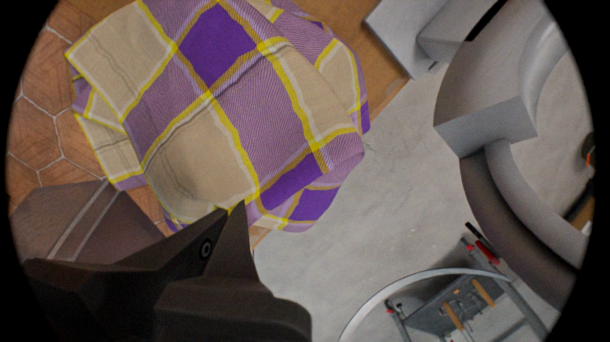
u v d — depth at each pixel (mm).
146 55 147
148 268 71
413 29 192
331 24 190
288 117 131
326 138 122
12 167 190
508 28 123
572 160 1599
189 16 132
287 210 163
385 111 1163
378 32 189
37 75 162
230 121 131
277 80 128
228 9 127
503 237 108
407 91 1133
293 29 151
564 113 1365
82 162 203
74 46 145
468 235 1741
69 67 162
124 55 149
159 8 139
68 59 145
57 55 160
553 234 87
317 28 159
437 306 1744
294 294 1709
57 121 183
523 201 103
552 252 89
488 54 127
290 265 1558
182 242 85
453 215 1601
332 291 1765
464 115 121
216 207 116
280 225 178
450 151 1341
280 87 129
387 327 2198
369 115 233
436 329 1955
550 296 81
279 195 128
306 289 1703
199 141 126
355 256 1621
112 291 55
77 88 173
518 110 108
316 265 1599
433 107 1194
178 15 135
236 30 127
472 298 1798
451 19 168
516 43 114
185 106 136
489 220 117
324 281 1693
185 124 132
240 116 132
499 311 2282
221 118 131
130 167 207
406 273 1820
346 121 127
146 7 142
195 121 132
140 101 150
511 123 116
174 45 140
